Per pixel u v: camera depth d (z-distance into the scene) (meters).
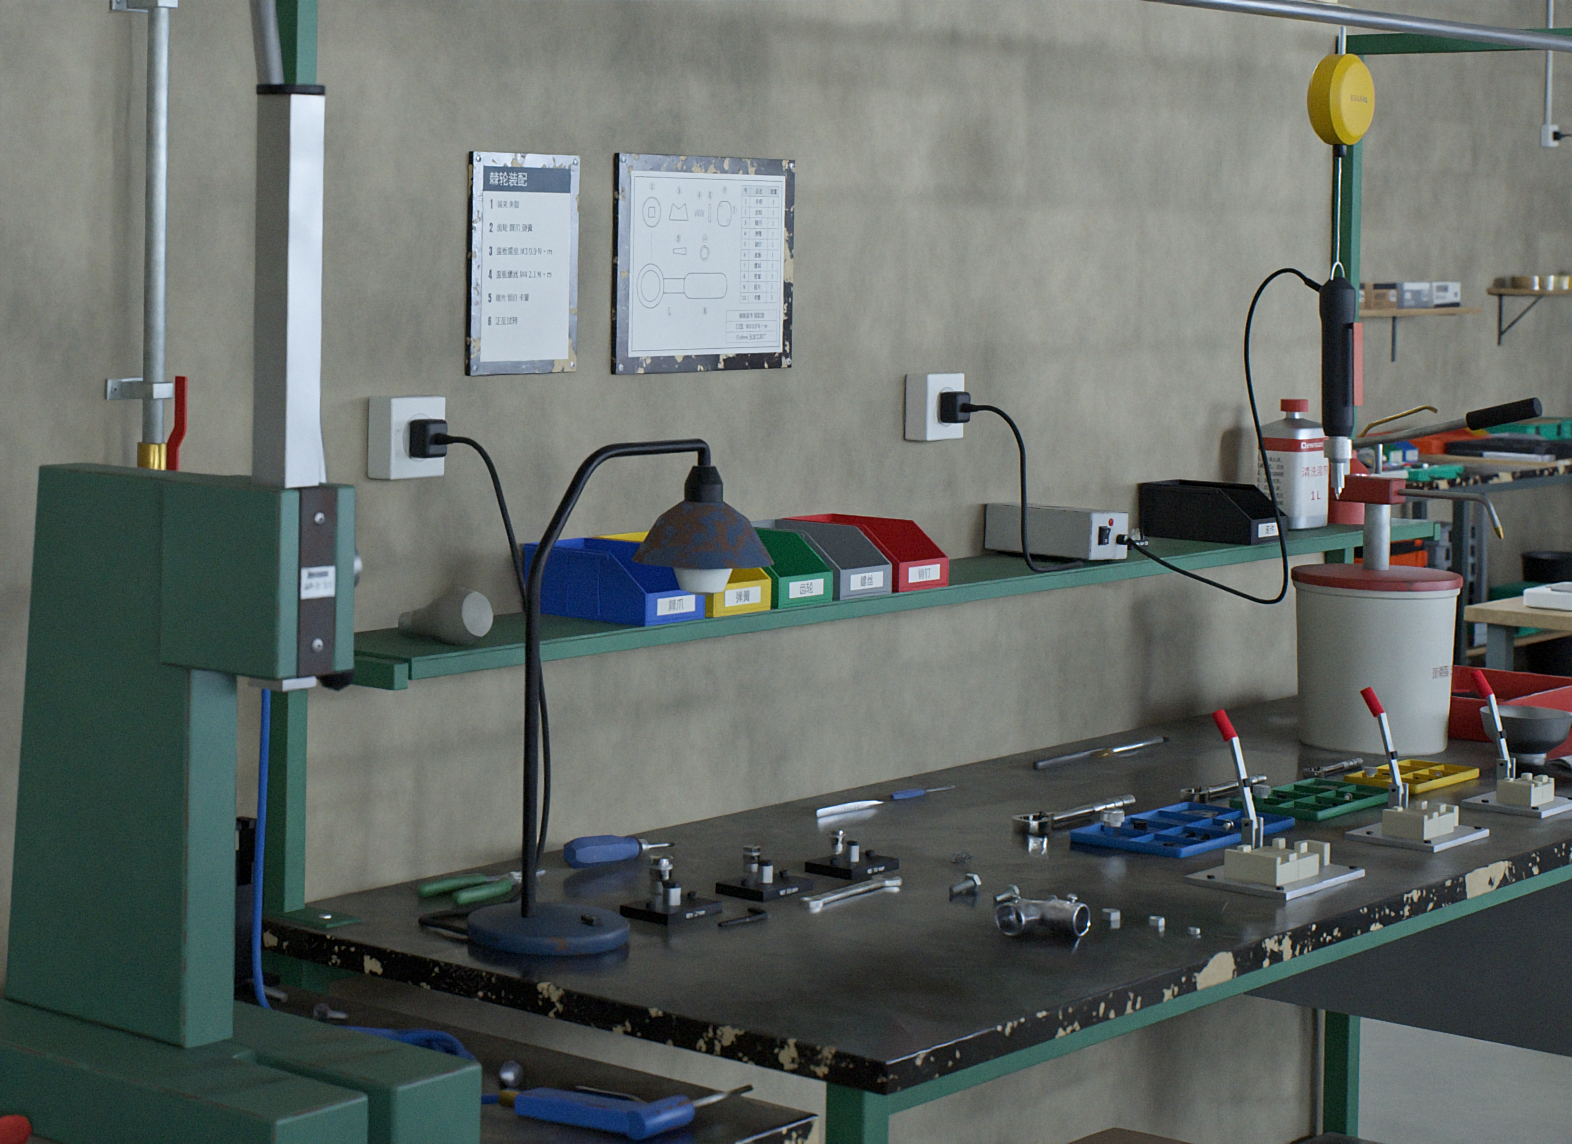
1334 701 4.240
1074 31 4.259
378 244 3.267
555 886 3.301
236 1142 2.385
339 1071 2.497
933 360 4.028
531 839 3.033
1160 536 4.386
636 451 3.136
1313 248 4.777
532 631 3.029
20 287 2.916
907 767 4.007
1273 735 4.370
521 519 3.444
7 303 2.905
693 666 3.676
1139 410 4.409
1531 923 4.094
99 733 2.620
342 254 3.228
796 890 3.276
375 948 3.016
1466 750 4.264
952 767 4.067
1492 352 11.958
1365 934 3.364
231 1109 2.390
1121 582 4.385
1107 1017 2.884
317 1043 2.578
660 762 3.634
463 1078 2.513
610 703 3.565
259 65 2.640
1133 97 4.377
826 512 3.864
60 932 2.654
